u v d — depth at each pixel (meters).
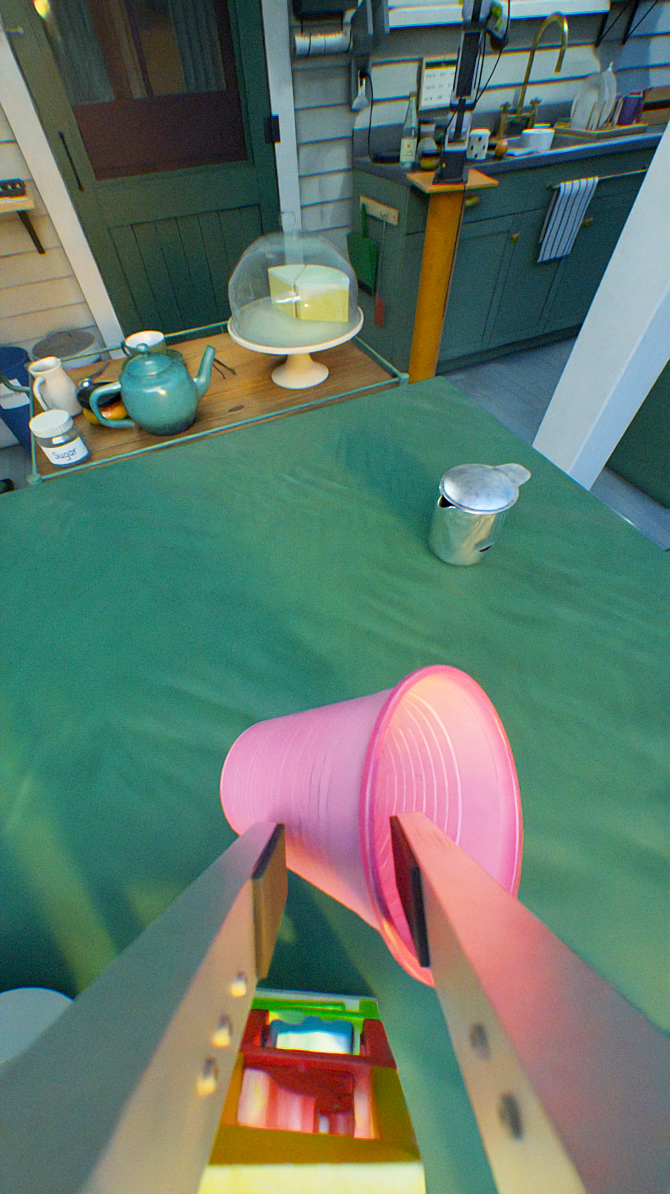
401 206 1.774
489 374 2.483
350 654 0.393
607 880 0.282
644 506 1.767
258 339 0.763
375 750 0.085
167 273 1.968
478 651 0.389
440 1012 0.248
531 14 1.807
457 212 1.584
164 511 0.524
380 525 0.493
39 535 0.508
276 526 0.500
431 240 1.661
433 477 0.541
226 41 1.641
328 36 1.600
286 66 1.640
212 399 0.848
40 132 1.514
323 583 0.445
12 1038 0.202
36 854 0.306
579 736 0.339
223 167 1.788
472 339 2.366
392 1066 0.157
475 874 0.069
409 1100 0.228
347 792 0.090
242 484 0.549
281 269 0.808
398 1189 0.099
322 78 1.728
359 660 0.388
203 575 0.459
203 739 0.351
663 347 0.718
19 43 1.366
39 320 1.925
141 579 0.459
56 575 0.468
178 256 1.939
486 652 0.388
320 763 0.102
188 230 1.886
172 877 0.294
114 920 0.281
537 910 0.274
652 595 0.417
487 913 0.056
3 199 1.480
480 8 1.228
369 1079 0.155
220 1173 0.096
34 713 0.371
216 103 1.650
